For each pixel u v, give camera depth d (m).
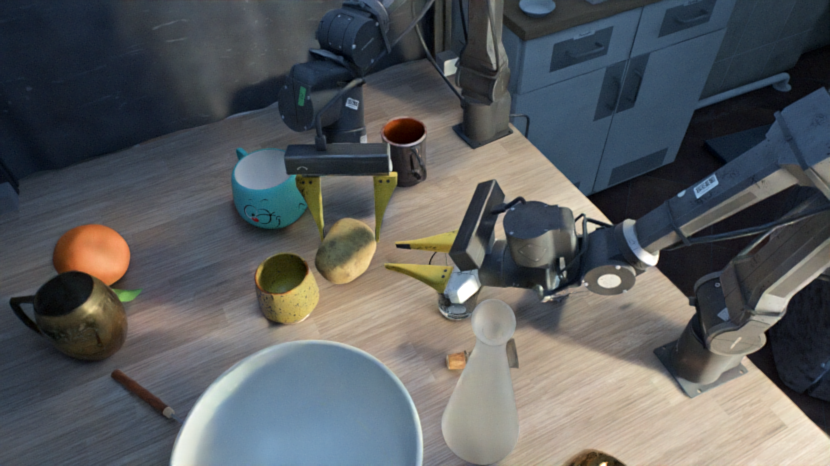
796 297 1.652
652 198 2.244
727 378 0.770
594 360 0.799
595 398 0.762
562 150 1.894
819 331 1.510
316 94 0.664
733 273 0.669
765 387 0.764
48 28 0.943
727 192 0.542
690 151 2.419
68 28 0.957
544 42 1.540
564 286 0.664
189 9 1.023
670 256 2.050
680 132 2.138
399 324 0.848
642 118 1.971
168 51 1.052
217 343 0.837
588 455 0.632
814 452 0.706
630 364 0.793
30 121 1.024
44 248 0.971
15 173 1.079
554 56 1.591
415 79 1.268
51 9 0.928
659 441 0.721
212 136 1.158
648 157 2.156
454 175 1.058
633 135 2.016
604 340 0.819
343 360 0.704
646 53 1.758
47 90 1.009
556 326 0.837
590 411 0.750
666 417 0.742
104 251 0.826
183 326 0.858
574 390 0.770
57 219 1.016
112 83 1.050
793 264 0.589
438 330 0.839
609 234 0.645
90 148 1.113
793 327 1.641
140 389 0.770
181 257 0.948
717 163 2.364
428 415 0.754
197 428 0.649
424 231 0.969
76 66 1.001
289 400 0.732
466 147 1.110
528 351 0.812
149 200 1.040
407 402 0.642
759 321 0.637
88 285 0.828
